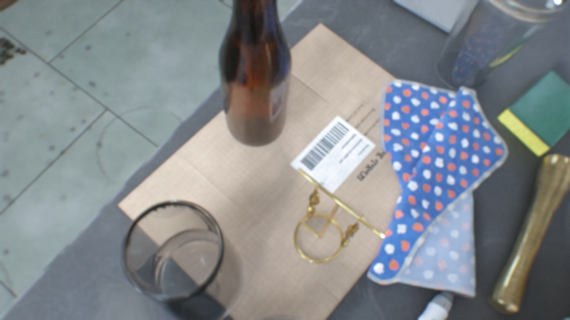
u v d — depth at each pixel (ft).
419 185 1.328
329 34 1.600
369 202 1.361
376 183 1.386
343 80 1.527
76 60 4.653
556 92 1.486
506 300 1.200
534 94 1.477
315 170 1.391
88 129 4.348
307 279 1.260
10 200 4.030
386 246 1.268
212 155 1.391
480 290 1.289
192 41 4.826
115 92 4.529
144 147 4.307
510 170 1.447
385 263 1.260
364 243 1.310
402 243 1.249
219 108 1.473
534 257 1.269
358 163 1.409
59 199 4.061
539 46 1.658
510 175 1.440
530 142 1.466
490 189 1.416
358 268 1.281
